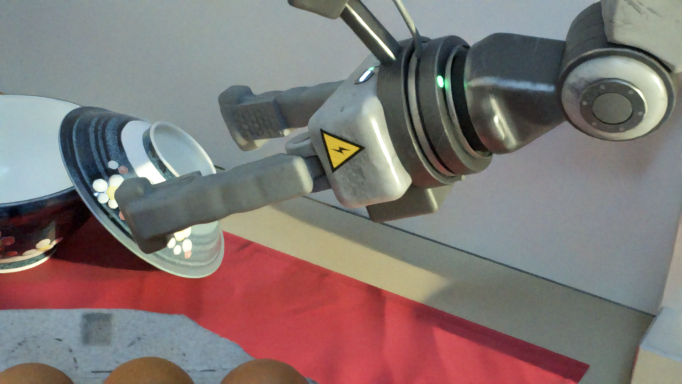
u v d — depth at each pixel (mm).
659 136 597
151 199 547
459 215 679
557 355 606
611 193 624
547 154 633
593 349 613
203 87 736
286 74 699
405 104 512
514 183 651
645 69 471
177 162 638
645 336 565
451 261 678
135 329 530
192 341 530
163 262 609
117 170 604
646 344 559
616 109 481
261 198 534
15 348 520
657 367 559
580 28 496
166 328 533
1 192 680
